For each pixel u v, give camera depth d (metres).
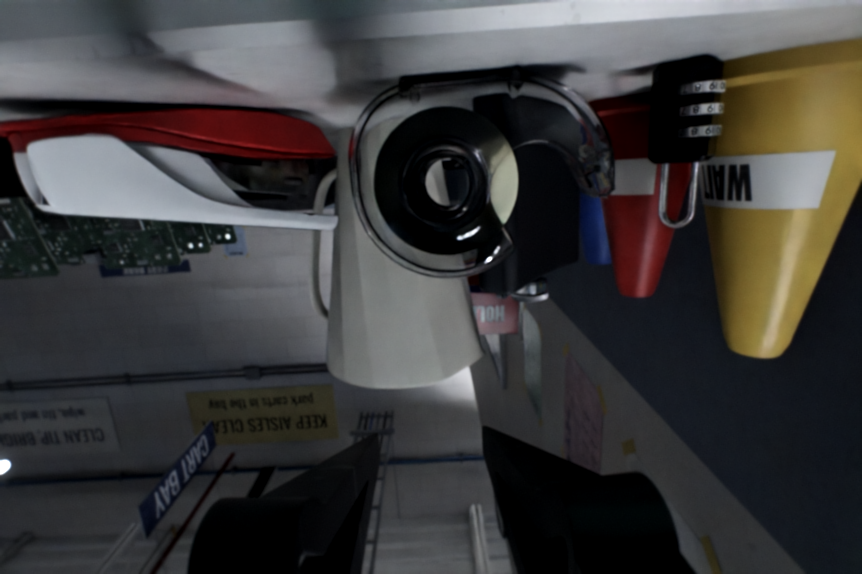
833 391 0.321
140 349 4.503
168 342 4.484
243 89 0.170
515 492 0.121
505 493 0.135
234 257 4.271
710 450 0.473
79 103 0.176
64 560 4.680
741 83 0.178
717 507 0.467
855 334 0.301
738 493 0.432
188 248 0.395
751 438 0.409
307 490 0.112
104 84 0.146
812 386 0.339
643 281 0.312
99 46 0.113
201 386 4.601
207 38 0.112
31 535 5.028
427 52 0.132
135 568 4.574
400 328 0.340
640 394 0.631
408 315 0.341
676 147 0.172
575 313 0.901
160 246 0.342
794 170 0.179
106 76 0.136
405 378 0.344
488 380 2.568
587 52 0.146
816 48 0.156
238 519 0.088
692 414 0.503
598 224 0.403
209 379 4.582
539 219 0.250
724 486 0.453
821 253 0.193
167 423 4.706
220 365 4.544
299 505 0.090
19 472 4.855
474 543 4.488
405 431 4.724
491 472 0.148
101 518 4.998
